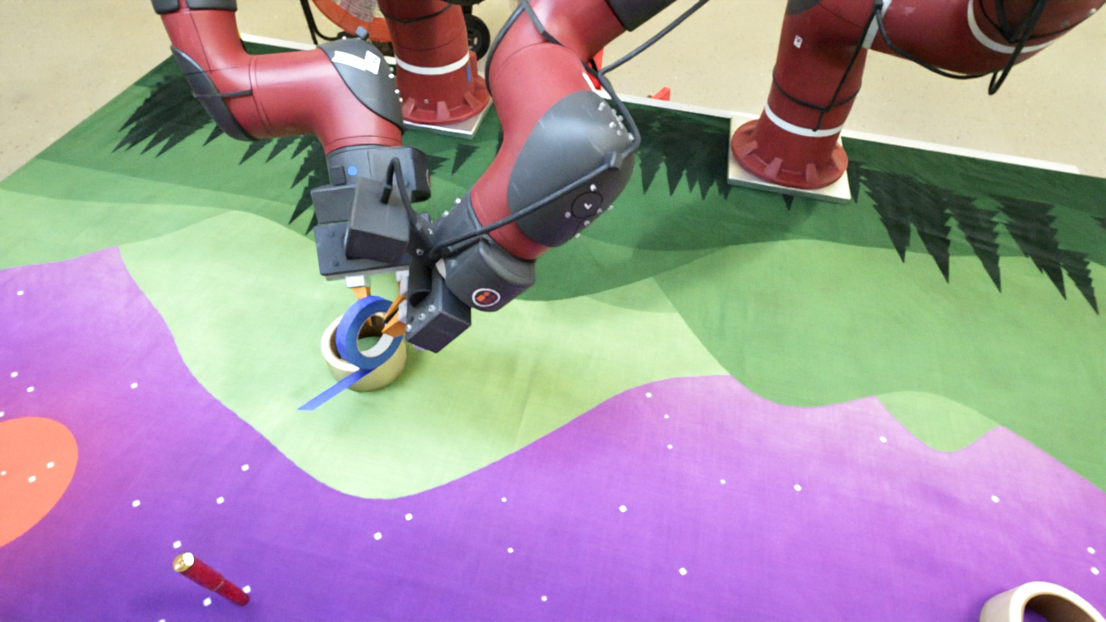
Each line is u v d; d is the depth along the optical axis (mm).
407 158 613
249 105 593
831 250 922
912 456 699
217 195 942
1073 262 929
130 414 689
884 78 2710
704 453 689
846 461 691
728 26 2984
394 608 570
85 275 823
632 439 697
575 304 828
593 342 786
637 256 895
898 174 1058
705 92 2561
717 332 807
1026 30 467
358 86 596
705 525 635
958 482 680
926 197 1019
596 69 520
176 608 561
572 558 607
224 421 689
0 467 642
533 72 453
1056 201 1028
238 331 773
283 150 1025
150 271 833
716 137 1108
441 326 503
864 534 636
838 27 766
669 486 661
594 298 837
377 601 573
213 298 806
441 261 509
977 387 767
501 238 462
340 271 617
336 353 736
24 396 698
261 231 894
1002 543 636
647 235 926
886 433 717
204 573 485
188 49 566
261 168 991
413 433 690
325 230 616
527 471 666
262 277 835
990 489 676
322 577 585
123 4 2851
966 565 620
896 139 1136
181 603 564
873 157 1089
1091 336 832
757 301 847
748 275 879
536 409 717
